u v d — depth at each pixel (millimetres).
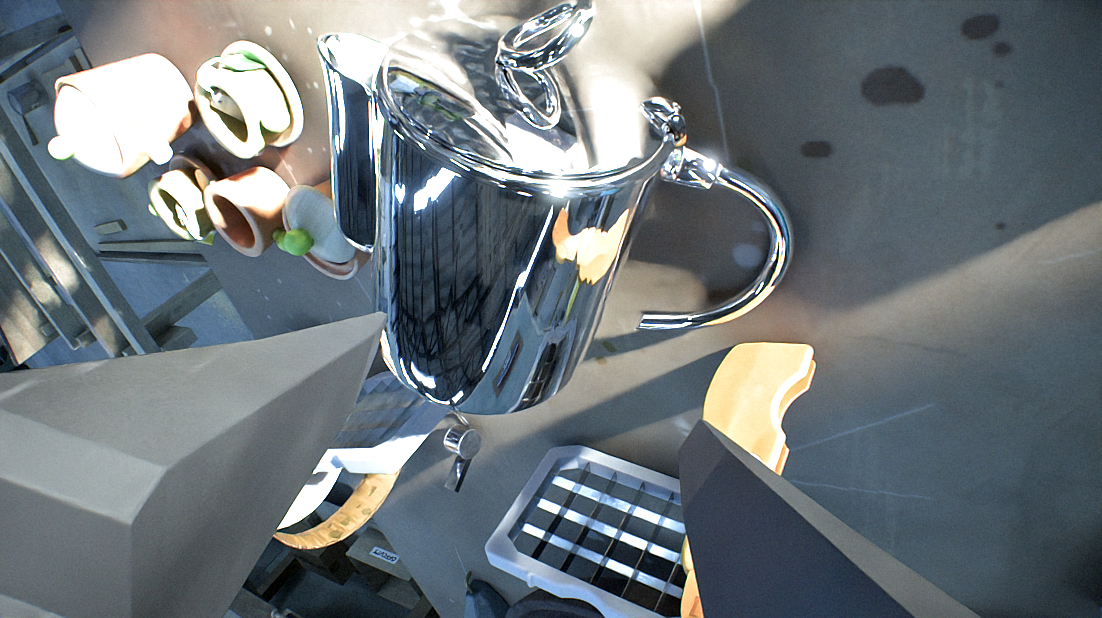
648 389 381
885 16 208
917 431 302
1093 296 224
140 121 397
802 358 296
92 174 2124
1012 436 276
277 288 542
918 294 262
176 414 60
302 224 351
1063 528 289
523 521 408
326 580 3586
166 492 52
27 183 1351
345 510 563
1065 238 218
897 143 231
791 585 96
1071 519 284
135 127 395
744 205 279
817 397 321
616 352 376
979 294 248
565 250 219
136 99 395
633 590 466
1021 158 211
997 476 292
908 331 274
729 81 250
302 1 335
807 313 295
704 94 258
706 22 241
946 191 232
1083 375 243
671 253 314
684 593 222
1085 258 218
